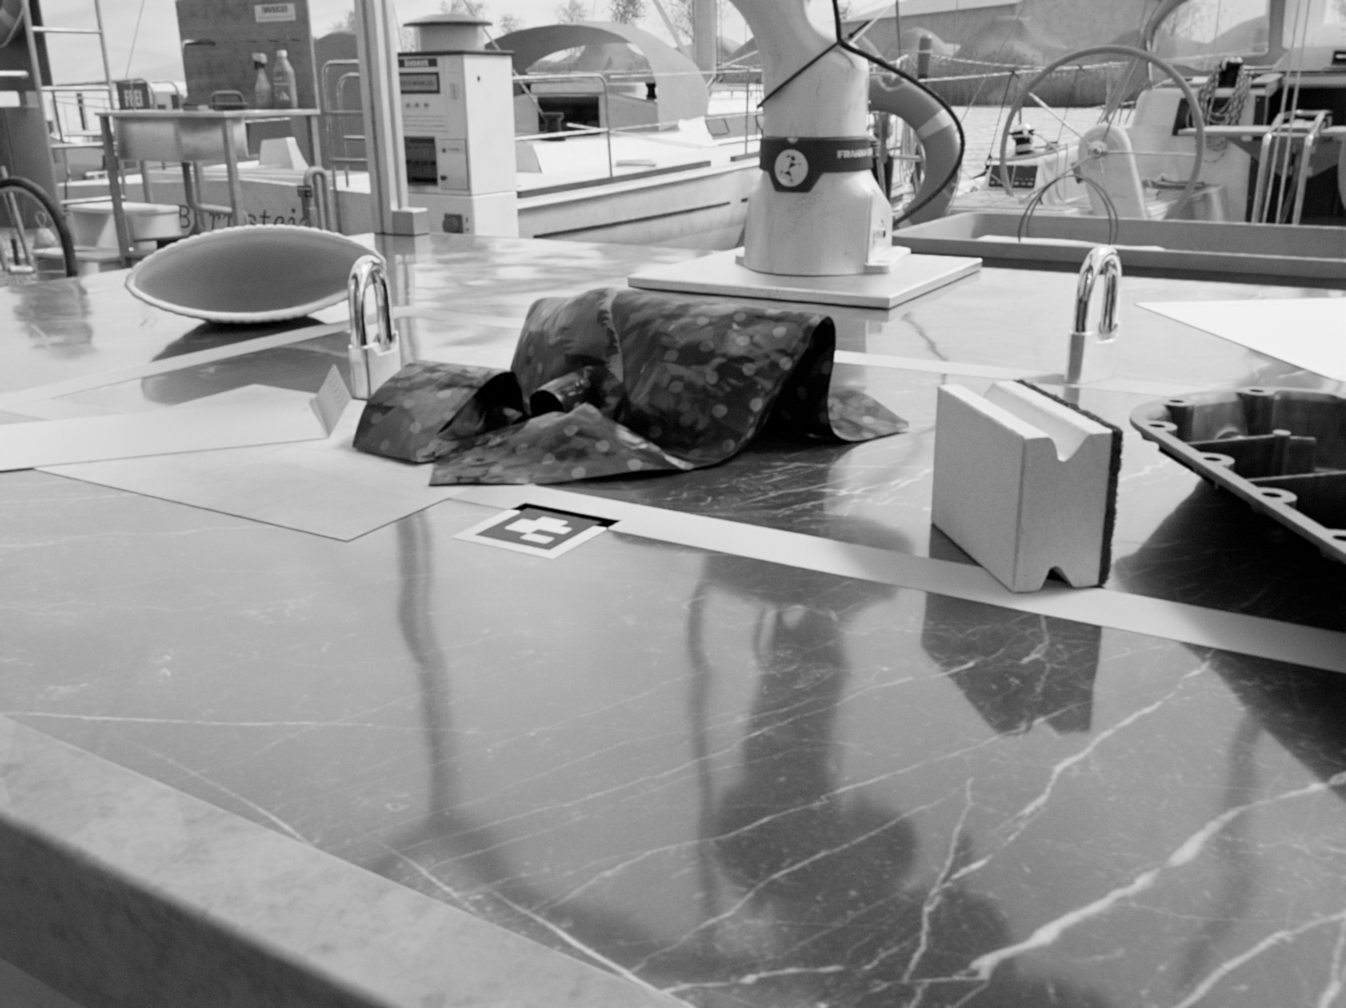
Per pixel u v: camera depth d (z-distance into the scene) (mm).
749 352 710
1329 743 403
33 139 6467
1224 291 1265
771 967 303
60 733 416
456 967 150
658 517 619
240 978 159
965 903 326
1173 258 2218
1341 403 661
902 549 574
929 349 1003
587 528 604
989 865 342
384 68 1755
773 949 309
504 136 4549
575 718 423
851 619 499
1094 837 354
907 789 379
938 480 593
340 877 168
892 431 762
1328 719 418
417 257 1575
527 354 831
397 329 1107
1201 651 468
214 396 869
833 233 1299
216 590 534
